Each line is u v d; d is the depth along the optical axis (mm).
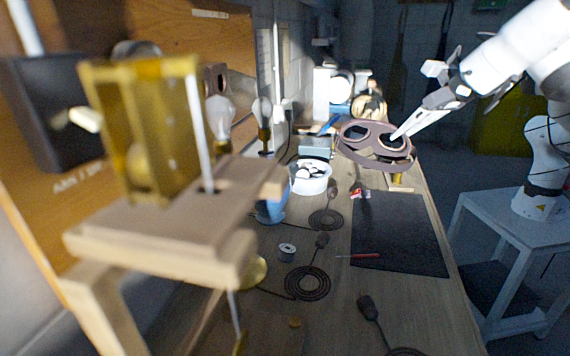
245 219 901
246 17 830
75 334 403
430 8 3012
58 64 291
